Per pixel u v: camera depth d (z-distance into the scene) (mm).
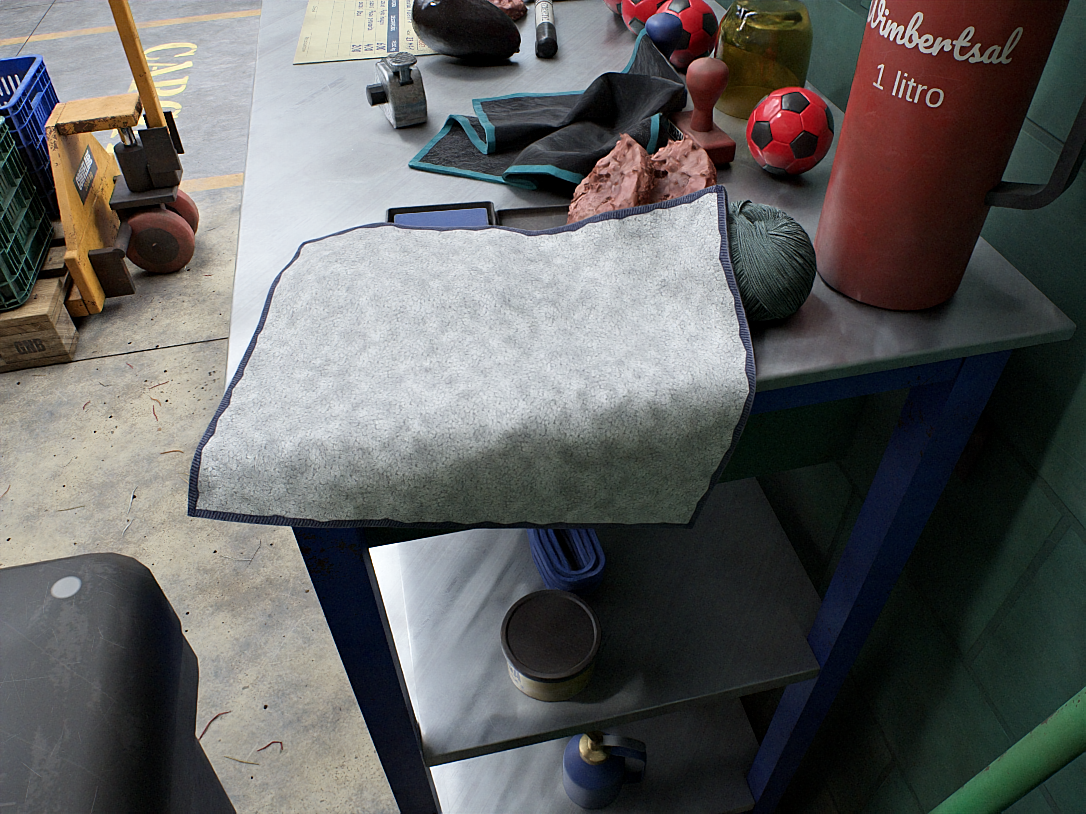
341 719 1267
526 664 735
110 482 1619
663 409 437
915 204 440
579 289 486
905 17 390
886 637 804
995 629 635
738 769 1071
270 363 453
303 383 441
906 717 788
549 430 427
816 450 624
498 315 465
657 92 633
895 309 490
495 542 898
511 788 1055
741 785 1055
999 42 376
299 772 1207
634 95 647
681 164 519
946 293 487
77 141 1960
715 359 450
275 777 1201
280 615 1401
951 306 495
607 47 797
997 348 478
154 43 3368
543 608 777
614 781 993
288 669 1328
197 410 1767
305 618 1397
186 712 454
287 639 1368
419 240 515
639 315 477
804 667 788
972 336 474
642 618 829
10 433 1718
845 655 778
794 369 453
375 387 437
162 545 1507
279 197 592
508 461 429
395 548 893
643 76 641
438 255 503
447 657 799
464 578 865
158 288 2093
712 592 850
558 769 1073
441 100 709
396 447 413
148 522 1546
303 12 882
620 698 767
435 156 627
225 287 2093
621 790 1053
